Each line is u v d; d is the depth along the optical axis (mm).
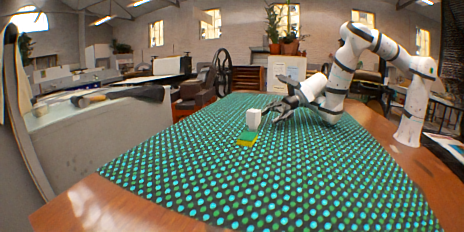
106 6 7861
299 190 375
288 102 715
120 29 10047
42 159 397
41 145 395
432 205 201
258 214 317
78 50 8892
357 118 890
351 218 267
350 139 620
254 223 295
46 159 414
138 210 318
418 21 3902
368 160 458
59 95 1367
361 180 373
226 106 1157
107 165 472
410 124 501
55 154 453
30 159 302
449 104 1227
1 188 216
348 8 5414
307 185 389
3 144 245
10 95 229
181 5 8071
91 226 251
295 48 2824
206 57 8668
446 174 267
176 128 782
